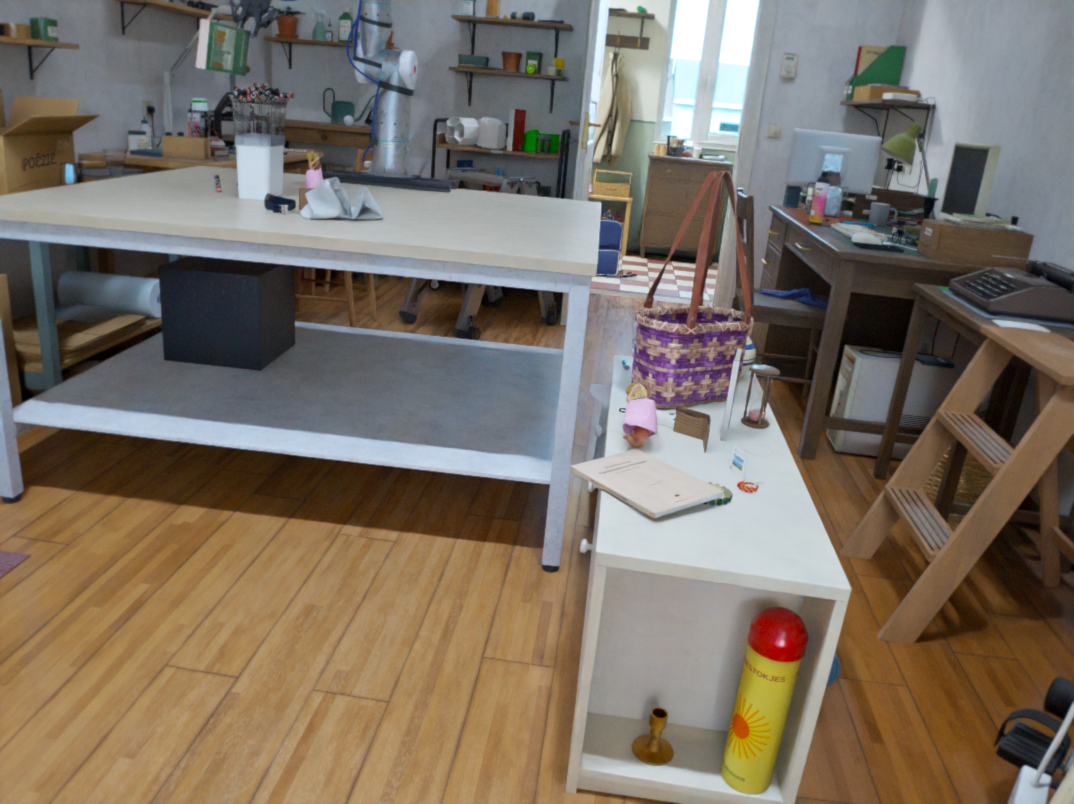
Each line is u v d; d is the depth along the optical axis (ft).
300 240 6.105
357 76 9.311
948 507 7.522
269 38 15.938
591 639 4.313
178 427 7.121
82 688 5.085
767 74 15.729
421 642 5.866
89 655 5.383
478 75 16.333
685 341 5.985
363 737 4.940
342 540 7.095
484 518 7.697
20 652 5.334
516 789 4.666
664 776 4.598
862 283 9.075
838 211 12.189
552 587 6.694
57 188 7.403
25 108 9.296
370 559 6.849
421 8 16.034
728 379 6.370
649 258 22.410
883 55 14.652
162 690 5.147
